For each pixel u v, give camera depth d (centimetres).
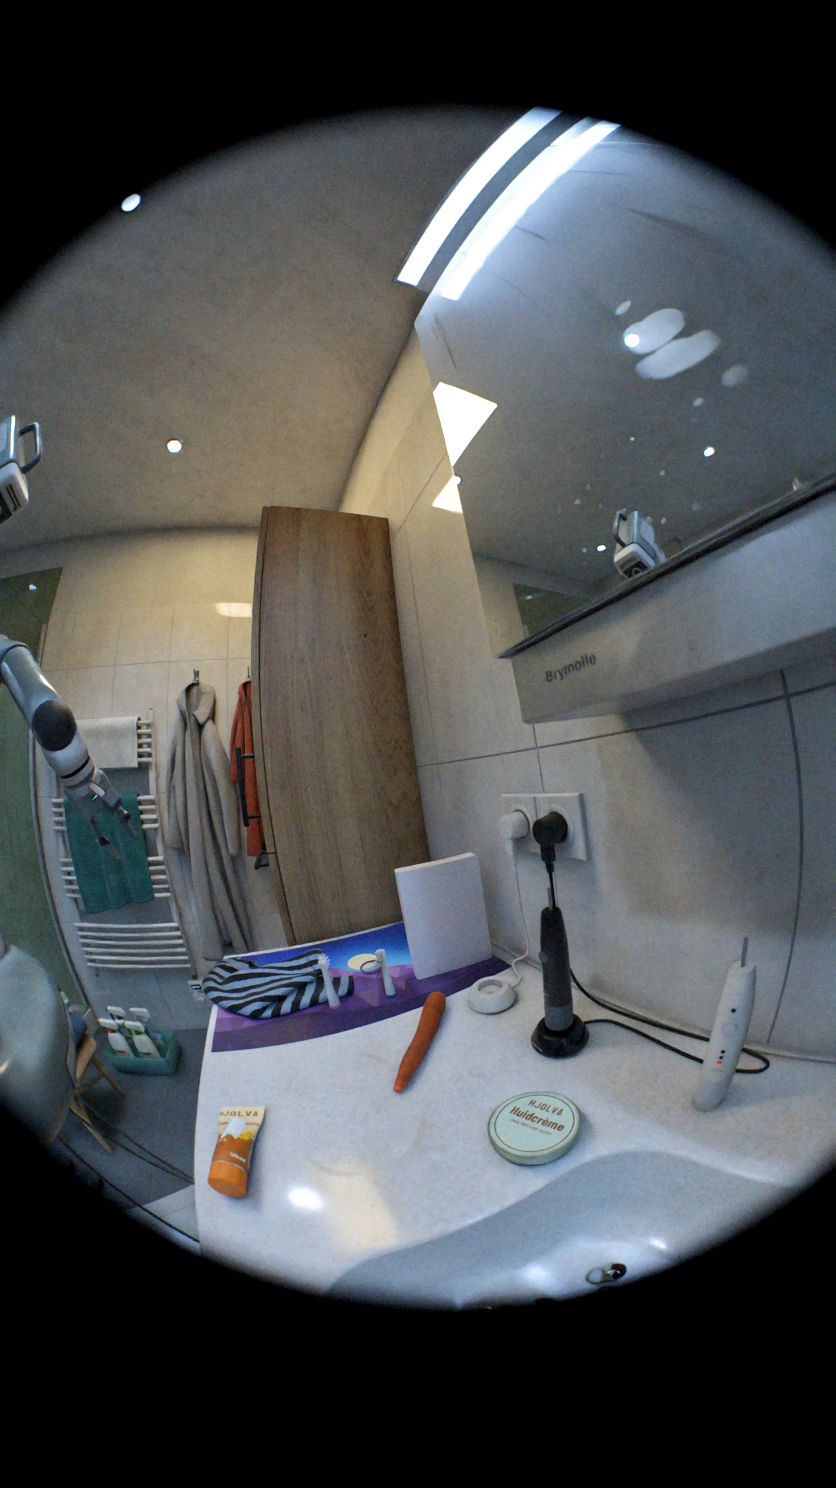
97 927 77.7
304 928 58.8
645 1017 24.9
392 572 86.9
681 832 26.0
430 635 69.1
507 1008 33.7
